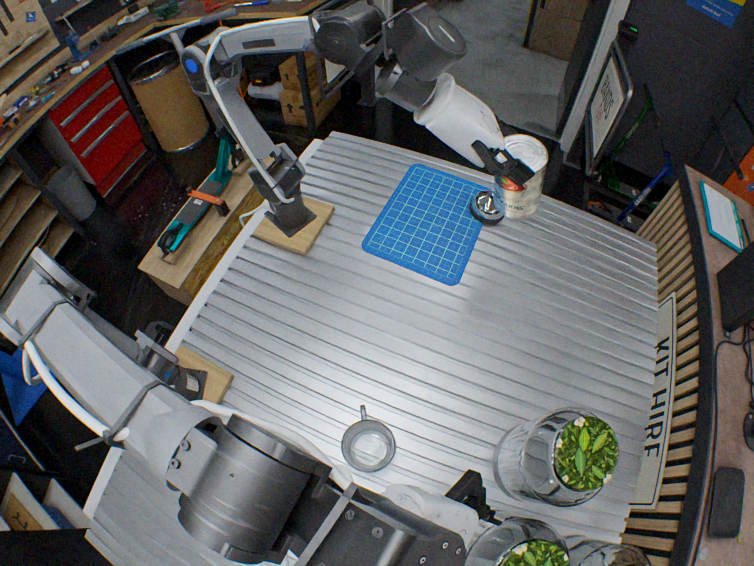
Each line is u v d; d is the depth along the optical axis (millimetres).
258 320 688
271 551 161
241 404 608
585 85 1782
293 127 2346
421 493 257
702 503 434
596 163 1425
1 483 827
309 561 155
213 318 691
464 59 2860
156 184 2140
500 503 528
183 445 161
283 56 2456
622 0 1207
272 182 633
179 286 1402
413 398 625
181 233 1447
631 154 1977
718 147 1413
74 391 178
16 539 580
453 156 2168
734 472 442
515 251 759
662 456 637
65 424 1358
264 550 152
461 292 711
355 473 563
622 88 1173
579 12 2480
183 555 466
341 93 2549
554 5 2544
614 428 565
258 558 149
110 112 1830
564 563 295
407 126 2321
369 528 150
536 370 630
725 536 378
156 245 1512
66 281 246
